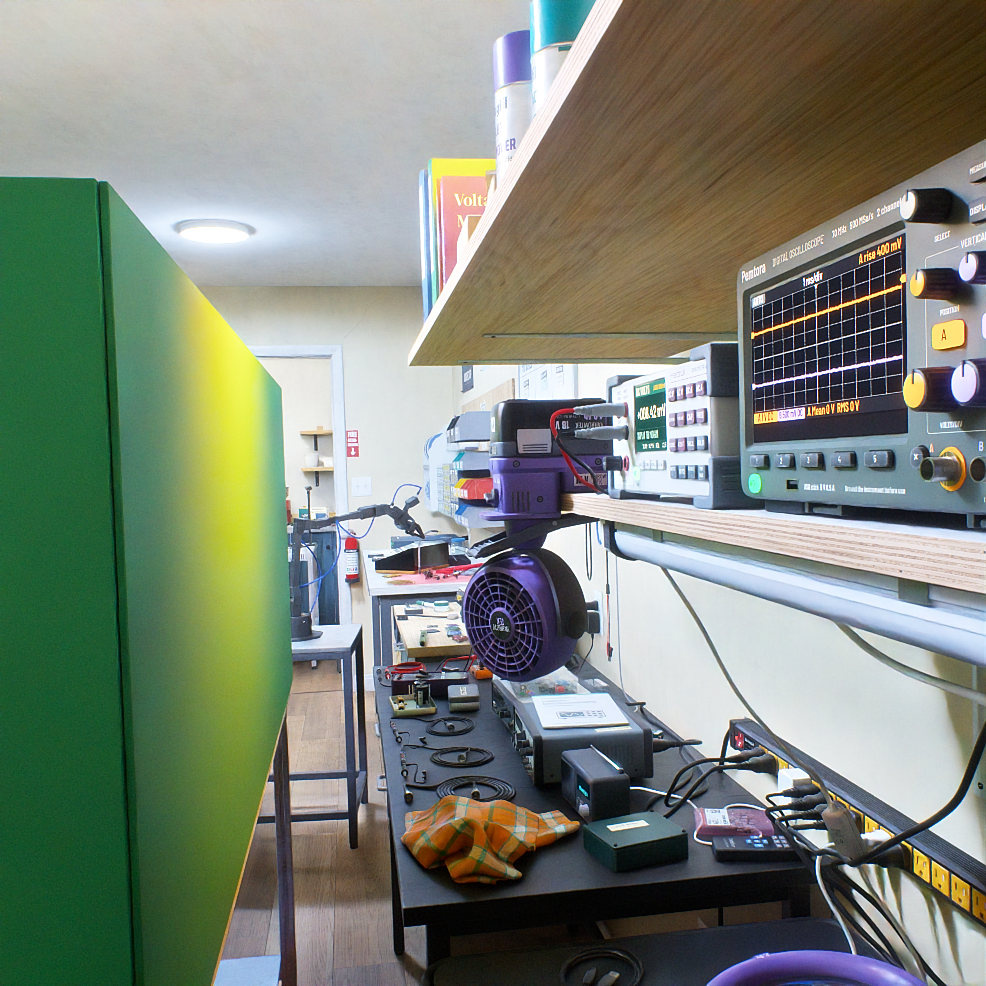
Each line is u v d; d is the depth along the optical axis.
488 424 3.643
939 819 0.786
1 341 0.581
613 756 1.557
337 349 5.506
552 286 0.949
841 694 1.250
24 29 2.245
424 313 1.567
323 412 7.728
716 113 0.486
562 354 1.550
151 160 3.209
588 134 0.511
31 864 0.594
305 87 2.636
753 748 1.445
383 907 2.842
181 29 2.269
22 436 0.585
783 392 0.513
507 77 0.860
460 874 1.209
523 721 1.641
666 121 0.495
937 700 1.044
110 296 0.596
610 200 0.642
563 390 2.735
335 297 5.508
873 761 1.178
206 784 0.889
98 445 0.592
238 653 1.166
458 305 1.045
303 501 7.727
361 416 5.555
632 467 0.757
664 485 0.682
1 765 0.590
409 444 5.604
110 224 0.596
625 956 1.123
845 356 0.449
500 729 1.920
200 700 0.872
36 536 0.588
